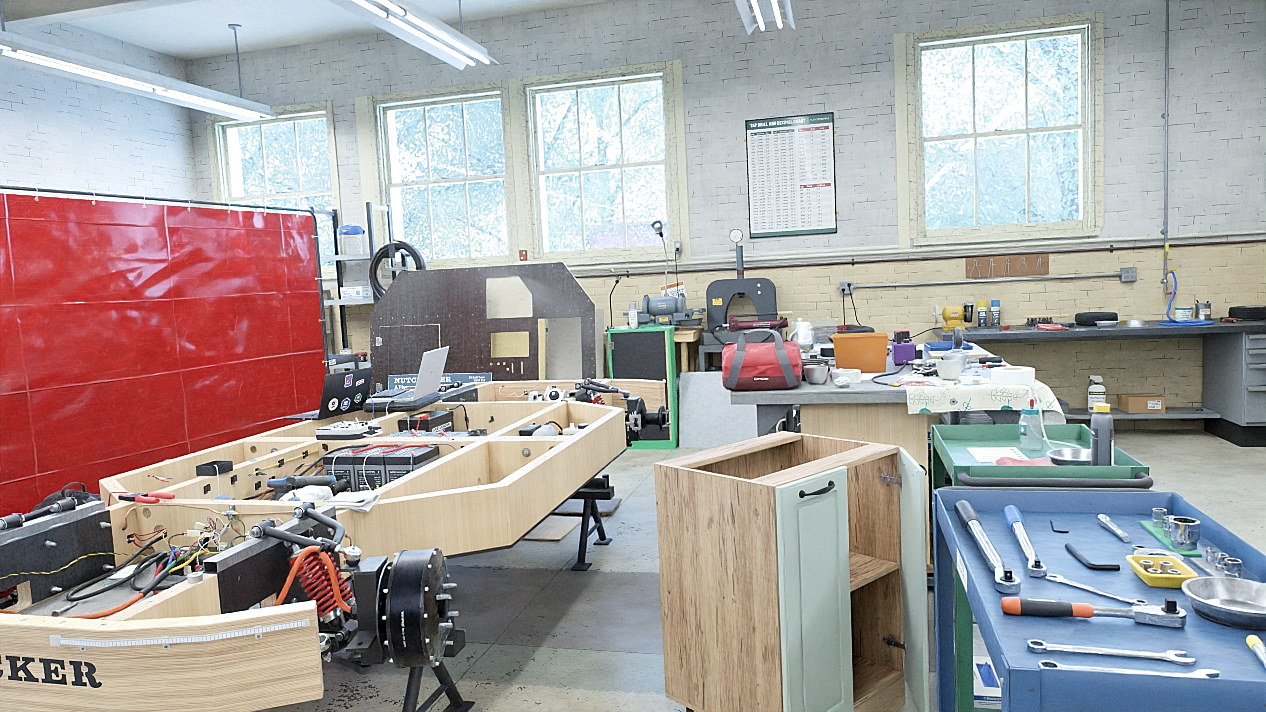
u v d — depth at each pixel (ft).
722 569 7.563
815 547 7.323
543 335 22.591
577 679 9.452
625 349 21.693
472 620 11.271
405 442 11.019
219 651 5.182
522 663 9.920
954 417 16.174
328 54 25.593
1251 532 13.143
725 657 7.645
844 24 21.899
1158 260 20.673
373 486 10.460
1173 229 20.526
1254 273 20.201
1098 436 6.916
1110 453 6.898
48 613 7.134
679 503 7.904
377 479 10.436
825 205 22.446
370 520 7.834
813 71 22.204
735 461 8.900
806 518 7.223
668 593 8.147
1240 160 20.037
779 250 22.886
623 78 23.624
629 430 14.764
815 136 22.331
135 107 24.912
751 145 22.760
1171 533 5.248
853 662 8.735
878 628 8.644
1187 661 3.801
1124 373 21.111
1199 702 3.385
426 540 8.044
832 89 22.133
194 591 5.869
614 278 24.100
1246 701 3.343
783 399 11.141
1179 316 20.265
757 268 23.014
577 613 11.324
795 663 7.189
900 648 8.470
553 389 15.419
